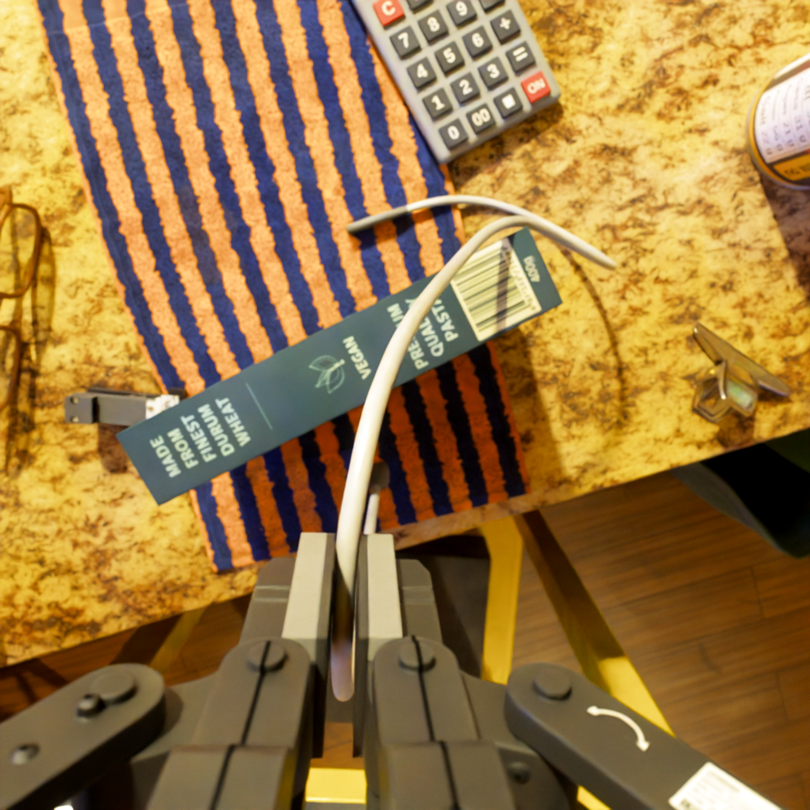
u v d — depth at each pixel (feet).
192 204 1.307
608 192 1.347
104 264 1.330
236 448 0.931
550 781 0.291
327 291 1.341
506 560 3.882
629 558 4.674
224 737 0.263
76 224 1.317
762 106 1.277
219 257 1.323
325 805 1.435
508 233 1.351
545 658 4.761
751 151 1.334
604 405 1.411
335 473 1.397
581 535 4.636
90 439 1.381
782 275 1.385
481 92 1.267
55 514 1.401
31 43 1.266
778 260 1.380
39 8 1.245
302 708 0.284
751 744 4.924
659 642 4.776
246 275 1.330
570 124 1.324
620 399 1.410
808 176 1.258
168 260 1.321
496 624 3.938
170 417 0.921
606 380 1.403
